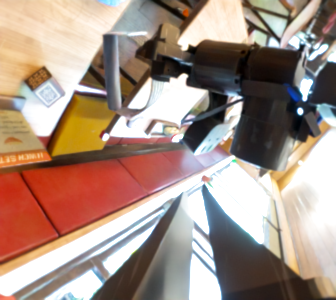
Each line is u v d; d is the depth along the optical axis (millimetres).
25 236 643
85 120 970
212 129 228
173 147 2555
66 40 393
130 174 1421
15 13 290
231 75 203
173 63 216
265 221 2692
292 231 3212
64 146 986
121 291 67
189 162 2394
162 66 210
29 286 599
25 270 502
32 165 943
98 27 425
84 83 889
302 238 2756
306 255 2338
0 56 318
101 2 384
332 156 4261
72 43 409
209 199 104
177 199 119
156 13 1402
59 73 439
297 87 181
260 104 185
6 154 316
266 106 182
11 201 699
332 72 148
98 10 393
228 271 58
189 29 657
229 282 55
